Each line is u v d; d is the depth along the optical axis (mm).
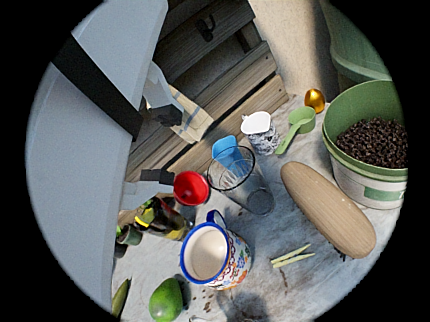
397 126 233
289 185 267
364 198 228
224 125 480
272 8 447
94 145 60
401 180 149
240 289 276
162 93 112
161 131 417
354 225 182
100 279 55
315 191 235
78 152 54
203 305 289
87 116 57
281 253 280
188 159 487
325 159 341
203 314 277
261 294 254
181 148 461
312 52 575
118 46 69
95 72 54
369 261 197
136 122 78
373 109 266
